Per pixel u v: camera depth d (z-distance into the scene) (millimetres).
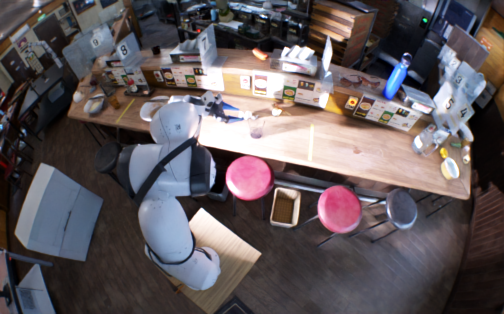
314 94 961
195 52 964
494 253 585
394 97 840
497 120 1243
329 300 1178
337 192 1072
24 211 827
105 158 1266
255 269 1373
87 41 3141
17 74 2908
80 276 1219
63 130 2369
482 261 705
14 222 1395
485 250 742
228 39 1838
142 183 324
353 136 941
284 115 1028
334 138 937
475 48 842
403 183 781
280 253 1435
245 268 770
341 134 950
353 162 856
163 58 1092
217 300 688
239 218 1613
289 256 1417
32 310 606
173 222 319
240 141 942
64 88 2803
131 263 1369
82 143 2164
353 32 1105
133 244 1468
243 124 1001
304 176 1661
